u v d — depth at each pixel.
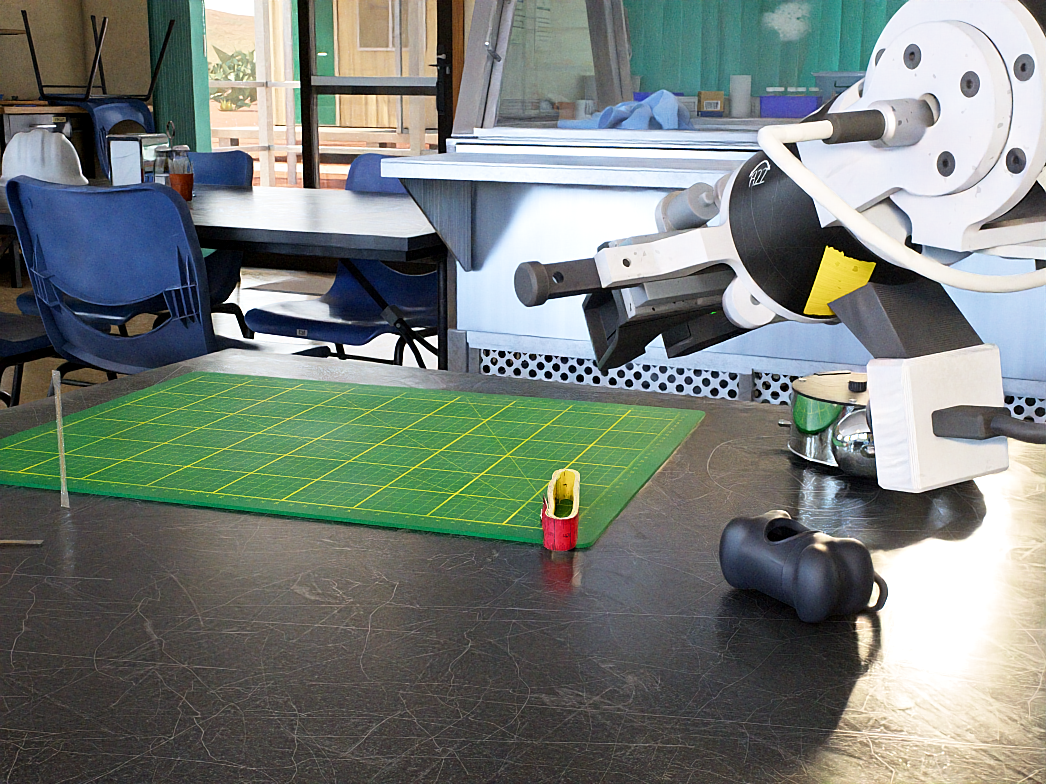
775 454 1.011
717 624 0.691
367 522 0.844
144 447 1.010
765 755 0.556
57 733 0.572
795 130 0.308
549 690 0.614
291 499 0.885
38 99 7.579
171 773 0.539
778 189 0.384
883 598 0.700
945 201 0.330
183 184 3.140
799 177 0.307
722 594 0.731
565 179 2.078
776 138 0.307
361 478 0.933
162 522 0.846
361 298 3.602
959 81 0.314
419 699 0.604
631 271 0.397
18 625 0.685
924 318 0.379
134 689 0.613
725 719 0.587
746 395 2.325
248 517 0.856
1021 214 0.327
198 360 1.342
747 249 0.400
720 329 0.492
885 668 0.640
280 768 0.543
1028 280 0.329
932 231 0.335
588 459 0.984
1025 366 2.120
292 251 2.597
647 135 2.320
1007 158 0.312
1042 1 0.312
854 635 0.678
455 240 2.413
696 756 0.555
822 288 0.390
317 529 0.834
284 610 0.705
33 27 7.500
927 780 0.538
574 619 0.696
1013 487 0.932
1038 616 0.705
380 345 5.444
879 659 0.650
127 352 2.696
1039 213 0.332
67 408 1.141
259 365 1.320
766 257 0.395
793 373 2.304
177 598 0.721
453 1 6.825
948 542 0.818
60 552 0.791
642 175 2.026
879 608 0.703
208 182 3.800
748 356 2.305
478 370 2.534
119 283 2.616
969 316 2.140
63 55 7.715
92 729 0.576
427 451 1.003
